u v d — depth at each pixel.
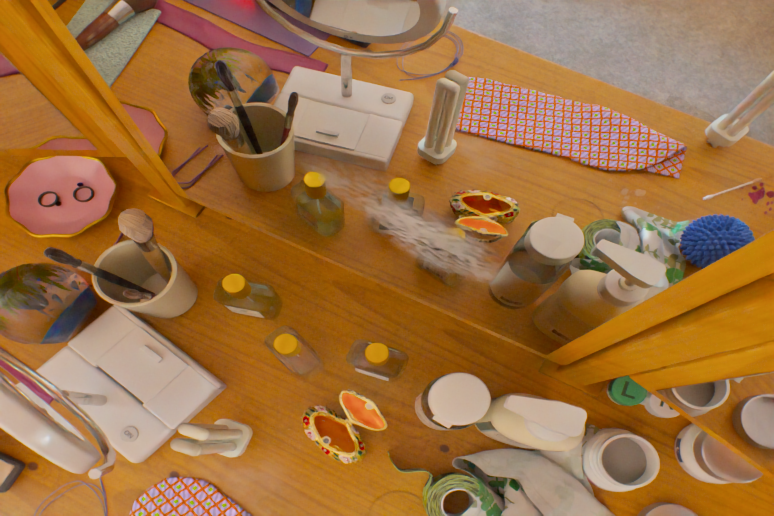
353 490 0.616
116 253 0.602
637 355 0.464
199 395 0.619
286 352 0.554
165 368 0.623
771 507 0.614
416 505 0.612
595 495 0.616
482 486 0.563
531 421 0.480
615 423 0.638
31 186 0.706
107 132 0.548
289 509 0.610
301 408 0.641
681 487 0.619
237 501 0.612
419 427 0.636
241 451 0.595
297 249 0.695
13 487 0.615
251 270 0.687
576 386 0.644
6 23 0.404
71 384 0.620
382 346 0.556
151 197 0.708
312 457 0.626
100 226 0.702
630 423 0.638
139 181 0.719
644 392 0.632
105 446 0.493
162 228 0.701
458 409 0.481
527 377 0.652
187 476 0.619
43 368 0.625
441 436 0.633
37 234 0.676
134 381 0.619
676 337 0.392
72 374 0.623
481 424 0.593
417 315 0.672
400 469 0.603
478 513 0.555
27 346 0.659
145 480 0.618
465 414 0.480
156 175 0.620
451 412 0.481
